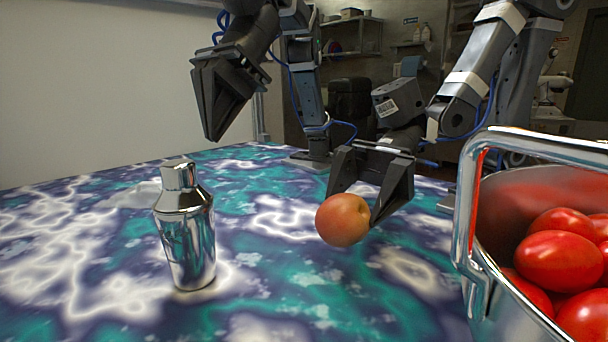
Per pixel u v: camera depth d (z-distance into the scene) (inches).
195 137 44.99
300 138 94.75
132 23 36.39
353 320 13.53
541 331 4.54
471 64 19.08
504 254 11.43
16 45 29.83
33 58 30.88
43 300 15.24
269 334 12.90
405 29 133.95
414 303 14.44
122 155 38.51
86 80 34.34
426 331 12.86
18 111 30.88
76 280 16.72
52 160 33.62
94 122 35.68
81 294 15.61
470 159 4.73
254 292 15.44
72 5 32.19
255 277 16.60
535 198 11.77
